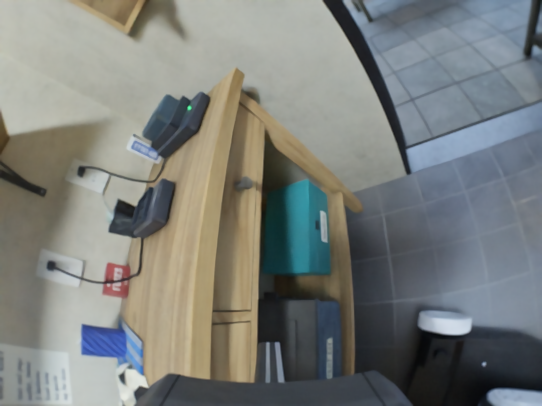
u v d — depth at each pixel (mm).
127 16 260
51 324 258
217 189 273
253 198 368
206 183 264
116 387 310
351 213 1003
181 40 360
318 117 593
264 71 454
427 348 432
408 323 645
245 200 351
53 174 353
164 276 265
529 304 333
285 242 676
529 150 455
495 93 595
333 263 691
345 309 600
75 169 402
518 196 474
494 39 584
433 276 650
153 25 312
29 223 282
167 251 283
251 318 287
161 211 307
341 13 307
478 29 662
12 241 236
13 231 243
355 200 892
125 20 267
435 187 753
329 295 656
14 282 217
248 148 396
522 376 198
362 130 631
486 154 610
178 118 376
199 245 229
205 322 202
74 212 388
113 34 302
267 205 795
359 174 879
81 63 341
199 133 365
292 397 55
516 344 257
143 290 315
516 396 155
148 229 327
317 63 428
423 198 779
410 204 813
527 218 429
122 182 517
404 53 1047
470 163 659
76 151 415
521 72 476
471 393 281
